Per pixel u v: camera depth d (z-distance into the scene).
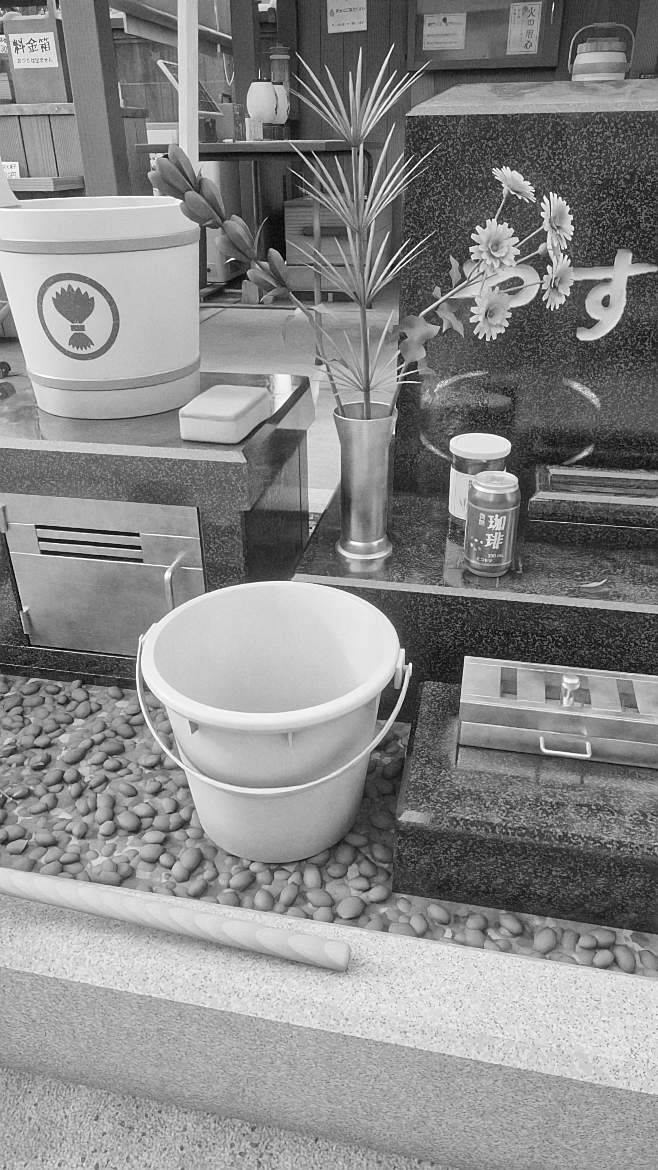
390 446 1.215
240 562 0.859
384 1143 0.634
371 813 0.791
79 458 0.826
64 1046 0.664
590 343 0.923
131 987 0.605
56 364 0.867
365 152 3.596
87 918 0.649
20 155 2.936
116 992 0.609
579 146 0.832
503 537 0.816
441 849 0.672
